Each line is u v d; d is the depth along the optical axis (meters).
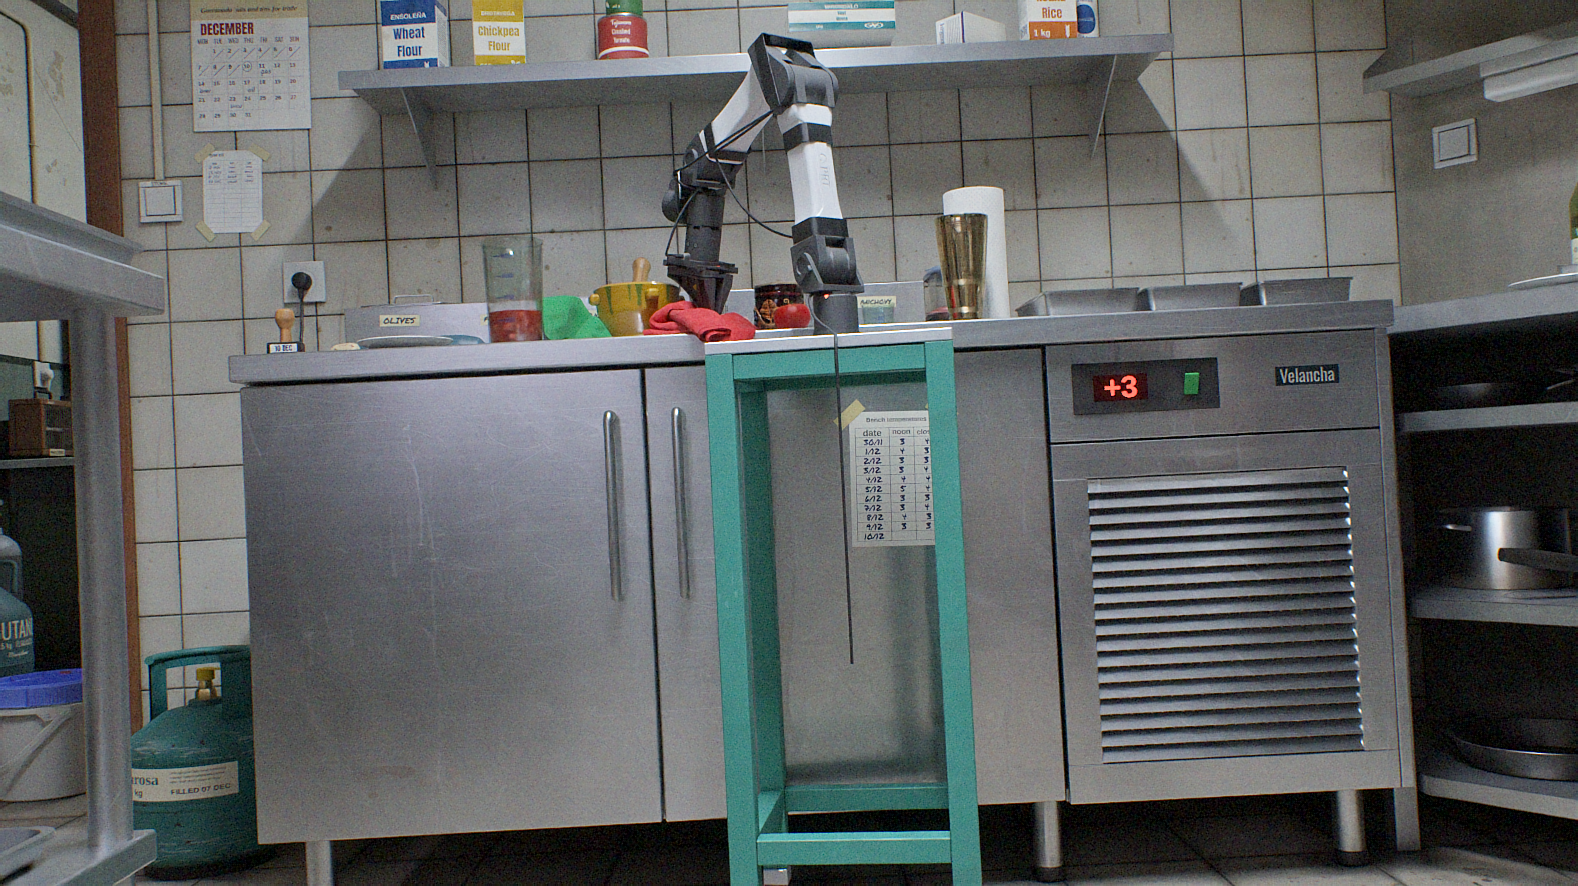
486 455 2.056
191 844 2.356
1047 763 2.056
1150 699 2.070
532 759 2.046
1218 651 2.070
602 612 2.052
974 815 1.663
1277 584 2.074
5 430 4.194
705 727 2.050
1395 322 2.164
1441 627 2.708
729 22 2.750
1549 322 2.100
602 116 2.743
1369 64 2.765
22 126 4.380
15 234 0.858
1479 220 2.627
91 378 1.011
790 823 2.557
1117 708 2.063
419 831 2.041
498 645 2.049
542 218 2.736
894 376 1.952
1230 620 2.070
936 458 1.676
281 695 2.043
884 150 2.748
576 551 2.054
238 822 2.392
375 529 2.051
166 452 2.716
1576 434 2.497
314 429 2.053
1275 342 2.075
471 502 2.054
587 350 2.031
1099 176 2.753
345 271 2.729
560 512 2.055
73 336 1.012
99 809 1.003
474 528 2.053
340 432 2.054
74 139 4.706
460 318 2.501
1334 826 2.147
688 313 2.042
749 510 1.975
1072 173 2.752
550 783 2.046
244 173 2.729
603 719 2.049
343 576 2.049
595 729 2.048
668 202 2.149
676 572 2.055
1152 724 2.061
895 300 2.511
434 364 2.028
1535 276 2.547
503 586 2.051
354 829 2.040
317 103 2.736
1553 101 2.514
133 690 2.692
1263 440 2.071
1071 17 2.541
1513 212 2.576
